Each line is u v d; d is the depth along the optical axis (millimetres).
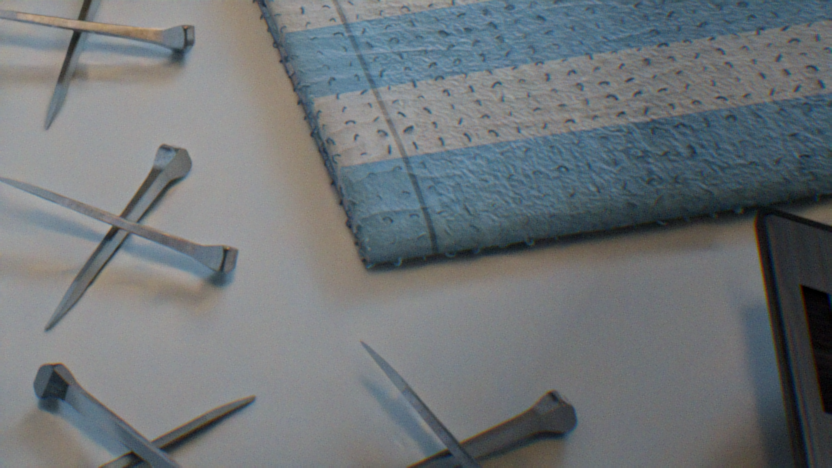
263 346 533
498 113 570
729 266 549
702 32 592
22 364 529
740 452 510
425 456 510
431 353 531
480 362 529
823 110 571
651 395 522
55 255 553
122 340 534
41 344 533
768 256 508
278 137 581
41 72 598
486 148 562
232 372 527
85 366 529
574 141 564
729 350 531
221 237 557
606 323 537
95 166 574
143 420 518
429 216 550
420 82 579
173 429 516
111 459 510
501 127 567
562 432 512
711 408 519
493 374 526
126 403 521
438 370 527
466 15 597
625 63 583
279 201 565
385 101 574
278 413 519
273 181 570
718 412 518
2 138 581
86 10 607
